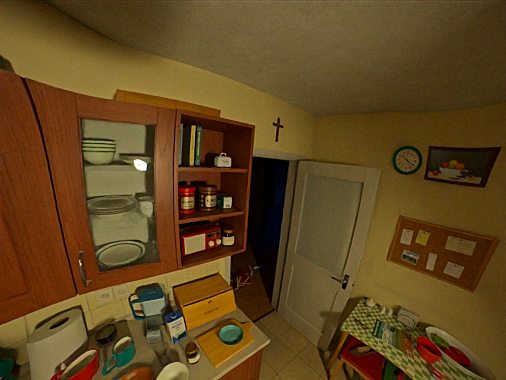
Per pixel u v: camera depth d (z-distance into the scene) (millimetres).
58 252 426
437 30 450
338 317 1406
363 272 1487
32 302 416
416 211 1155
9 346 601
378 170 1152
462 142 904
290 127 1541
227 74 992
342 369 1326
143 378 597
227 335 878
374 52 596
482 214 855
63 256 435
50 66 522
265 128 1350
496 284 836
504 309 831
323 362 1403
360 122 1445
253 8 462
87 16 518
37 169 373
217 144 1086
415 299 1131
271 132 1401
